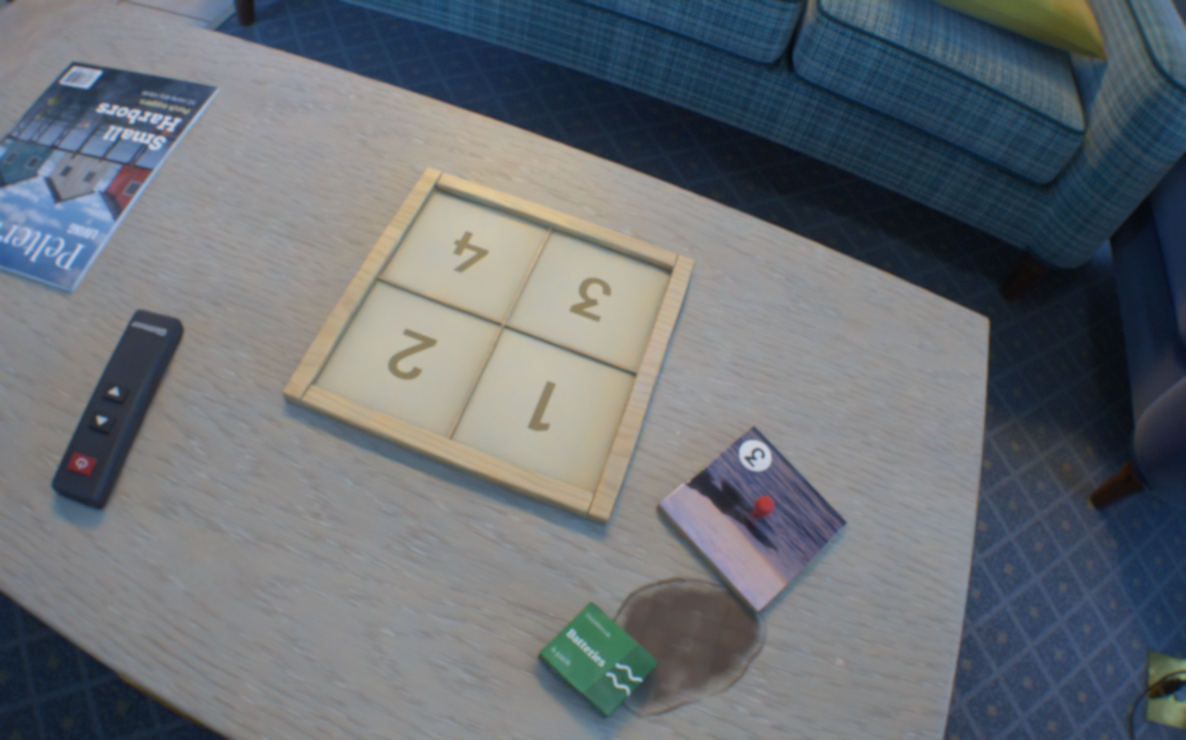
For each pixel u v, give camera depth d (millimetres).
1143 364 1119
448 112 756
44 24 1397
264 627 468
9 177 616
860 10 1048
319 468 537
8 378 519
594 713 478
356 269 635
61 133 656
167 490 503
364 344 592
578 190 725
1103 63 1064
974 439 650
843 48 1068
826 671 517
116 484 497
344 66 1435
